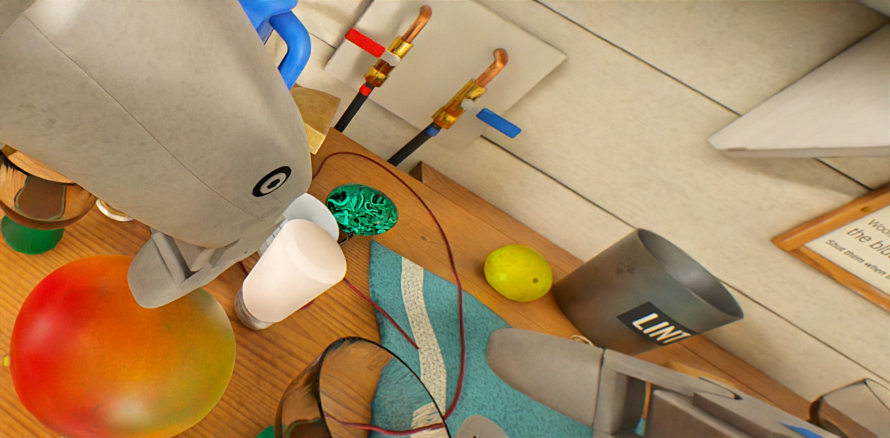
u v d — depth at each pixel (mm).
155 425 242
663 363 562
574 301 593
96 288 259
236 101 61
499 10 630
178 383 246
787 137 512
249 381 355
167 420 245
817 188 582
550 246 731
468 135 705
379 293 478
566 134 668
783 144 512
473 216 699
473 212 710
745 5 530
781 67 542
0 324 313
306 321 421
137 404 236
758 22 532
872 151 445
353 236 543
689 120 602
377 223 463
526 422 433
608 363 140
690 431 117
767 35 534
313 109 555
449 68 672
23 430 274
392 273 511
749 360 712
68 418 234
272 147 71
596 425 139
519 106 676
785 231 616
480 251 633
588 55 614
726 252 656
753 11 529
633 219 685
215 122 62
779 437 105
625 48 593
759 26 533
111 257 291
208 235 89
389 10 668
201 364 258
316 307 438
